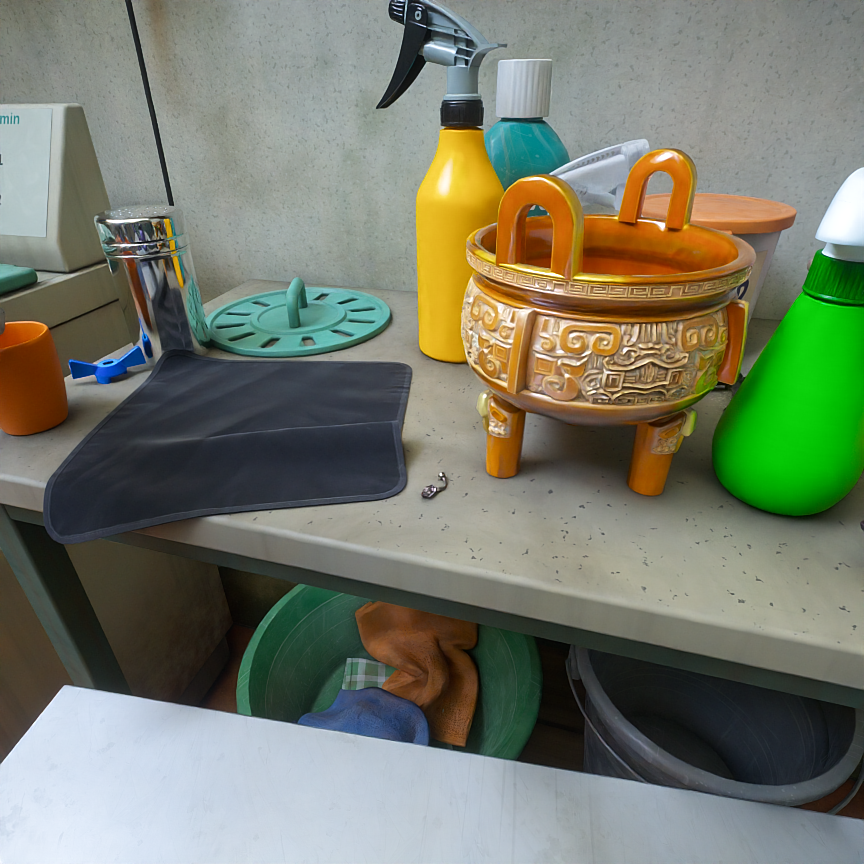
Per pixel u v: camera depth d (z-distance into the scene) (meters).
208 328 0.584
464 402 0.454
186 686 0.948
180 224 0.482
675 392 0.282
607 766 0.606
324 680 0.838
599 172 0.594
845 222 0.246
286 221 0.721
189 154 0.713
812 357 0.287
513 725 0.657
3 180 0.631
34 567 0.454
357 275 0.731
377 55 0.598
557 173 0.423
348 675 0.823
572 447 0.396
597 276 0.253
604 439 0.404
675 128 0.556
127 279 0.477
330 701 0.814
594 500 0.345
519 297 0.282
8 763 0.307
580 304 0.263
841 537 0.314
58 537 0.353
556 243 0.252
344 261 0.726
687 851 0.267
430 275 0.484
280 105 0.652
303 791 0.292
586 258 0.384
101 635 0.531
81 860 0.267
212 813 0.284
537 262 0.383
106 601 0.752
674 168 0.335
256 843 0.272
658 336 0.266
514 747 0.616
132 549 0.785
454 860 0.265
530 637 0.738
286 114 0.655
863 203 0.243
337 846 0.271
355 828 0.277
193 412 0.444
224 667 1.122
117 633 0.779
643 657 0.313
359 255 0.716
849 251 0.265
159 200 0.757
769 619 0.267
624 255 0.373
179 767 0.304
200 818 0.282
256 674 0.712
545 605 0.293
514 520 0.330
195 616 0.946
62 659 0.523
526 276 0.267
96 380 0.498
